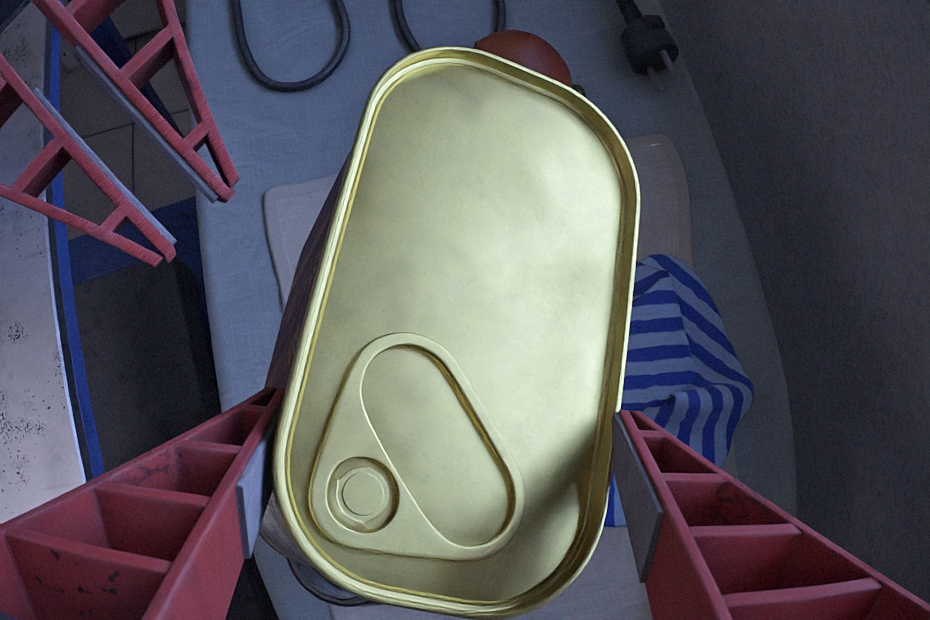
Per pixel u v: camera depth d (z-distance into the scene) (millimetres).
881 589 73
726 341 426
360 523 109
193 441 104
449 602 111
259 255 437
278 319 428
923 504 485
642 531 101
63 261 463
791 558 89
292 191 444
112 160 1398
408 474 115
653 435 117
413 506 112
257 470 103
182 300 1008
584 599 392
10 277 433
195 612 77
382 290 121
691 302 429
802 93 598
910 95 432
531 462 122
